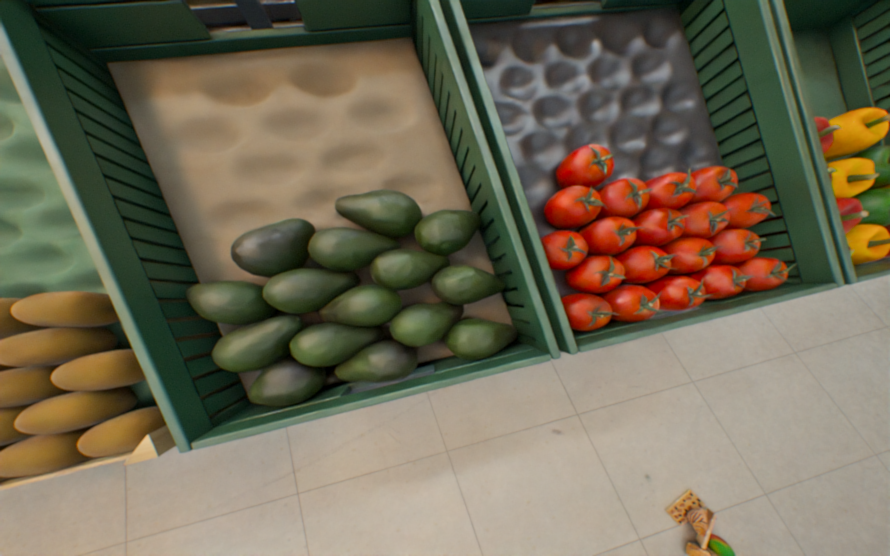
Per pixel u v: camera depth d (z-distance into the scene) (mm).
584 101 309
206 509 800
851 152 339
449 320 257
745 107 298
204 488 816
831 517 874
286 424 210
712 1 297
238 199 269
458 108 240
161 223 252
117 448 208
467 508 833
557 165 300
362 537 796
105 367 206
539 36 297
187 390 216
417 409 920
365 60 281
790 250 305
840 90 419
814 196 274
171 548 766
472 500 840
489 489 853
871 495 902
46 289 234
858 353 1071
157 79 257
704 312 267
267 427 208
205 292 215
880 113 321
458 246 255
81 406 207
